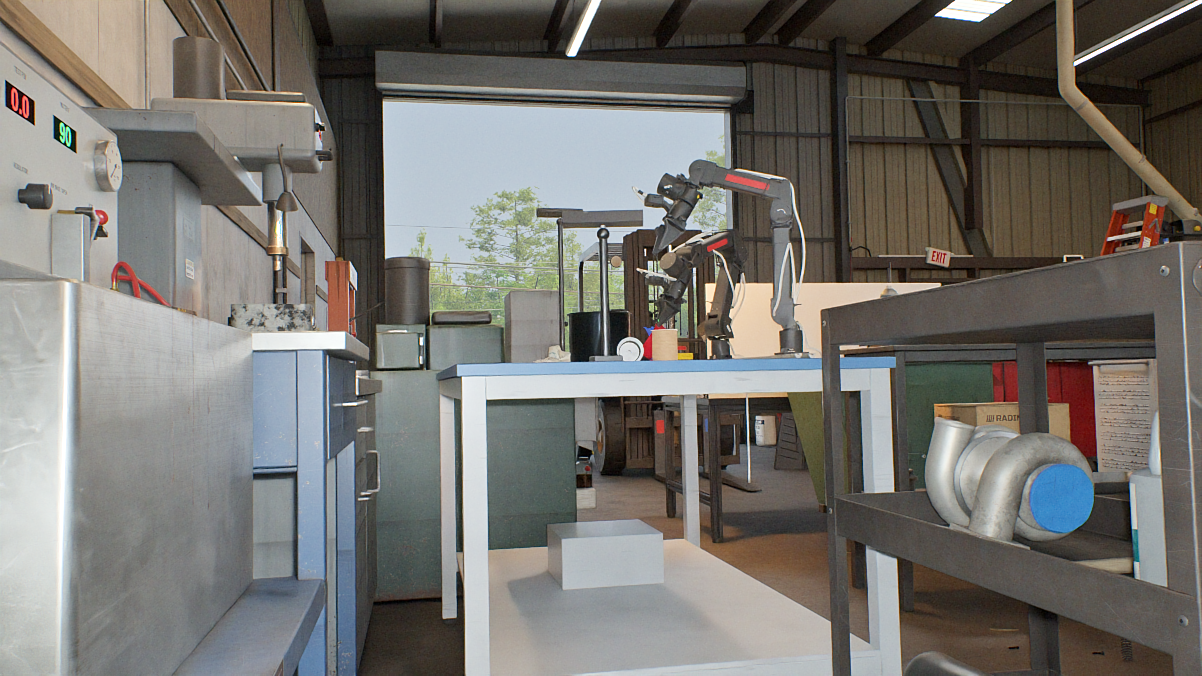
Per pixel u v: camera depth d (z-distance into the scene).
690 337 8.038
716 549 4.513
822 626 2.204
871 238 12.423
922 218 12.573
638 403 7.743
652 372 1.930
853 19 11.730
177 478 0.962
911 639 2.924
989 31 11.889
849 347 4.841
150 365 0.872
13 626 0.672
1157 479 1.100
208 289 4.233
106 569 0.748
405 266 4.011
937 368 4.267
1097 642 2.870
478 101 11.264
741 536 4.870
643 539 2.697
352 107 11.240
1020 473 1.593
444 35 11.261
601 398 8.585
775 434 11.263
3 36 2.204
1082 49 12.320
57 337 0.685
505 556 3.171
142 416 0.845
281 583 1.382
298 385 1.414
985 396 4.305
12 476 0.676
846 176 12.179
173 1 3.680
